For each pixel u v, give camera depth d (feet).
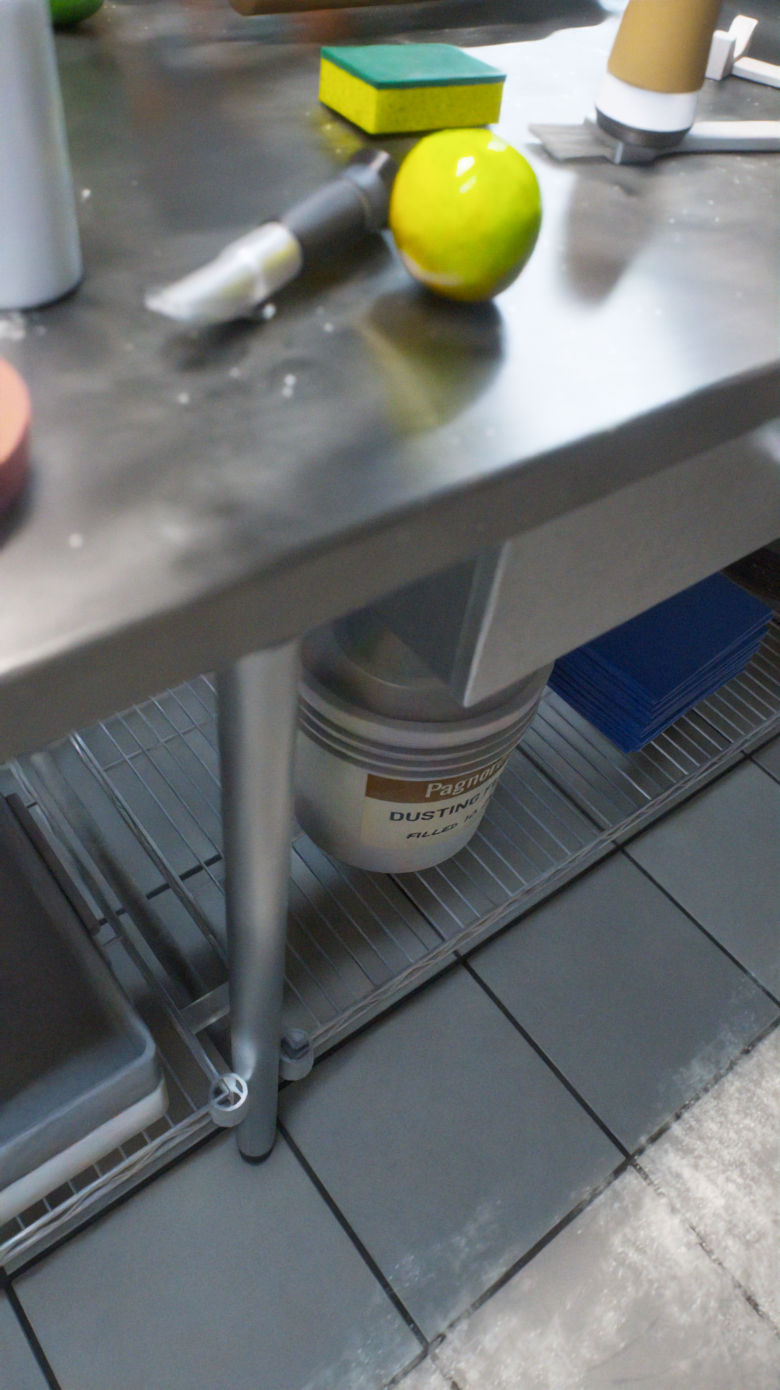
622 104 1.973
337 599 1.234
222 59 2.213
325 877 4.229
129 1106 2.468
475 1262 3.315
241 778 1.681
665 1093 3.781
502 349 1.496
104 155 1.792
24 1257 3.164
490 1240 3.366
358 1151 3.506
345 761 2.781
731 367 1.545
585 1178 3.539
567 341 1.537
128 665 1.067
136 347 1.376
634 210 1.918
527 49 2.544
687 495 1.782
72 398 1.277
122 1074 2.305
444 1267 3.294
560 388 1.441
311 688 2.666
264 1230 3.301
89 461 1.195
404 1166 3.491
